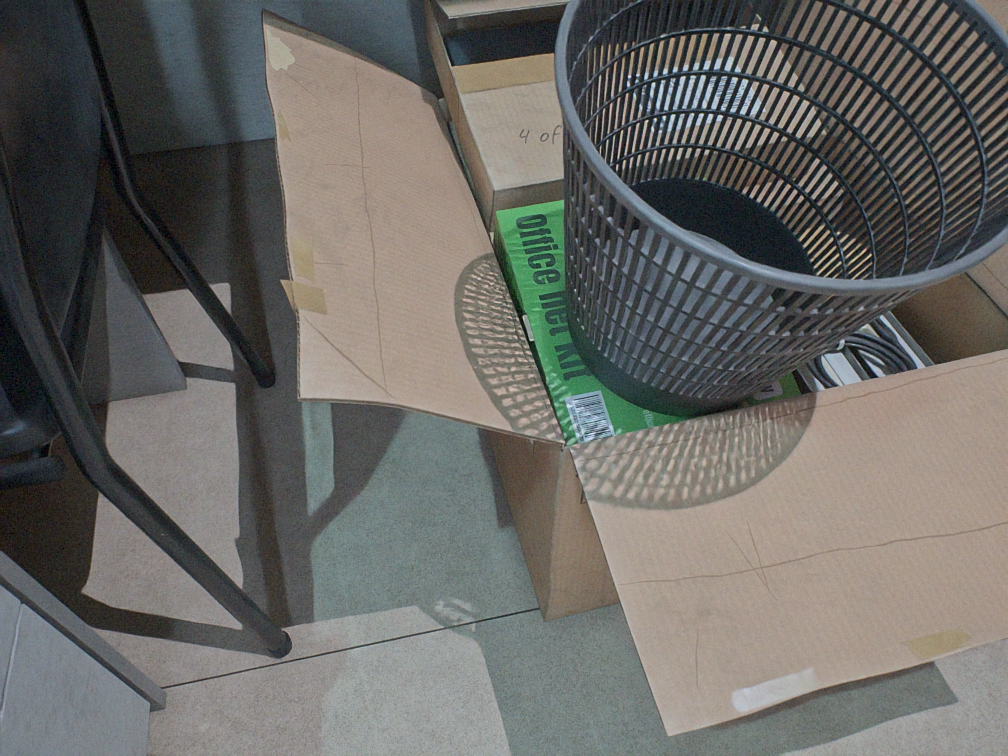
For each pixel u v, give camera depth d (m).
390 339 0.622
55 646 0.700
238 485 1.141
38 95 0.537
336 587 1.038
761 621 0.603
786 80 0.660
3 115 0.487
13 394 0.648
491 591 1.034
